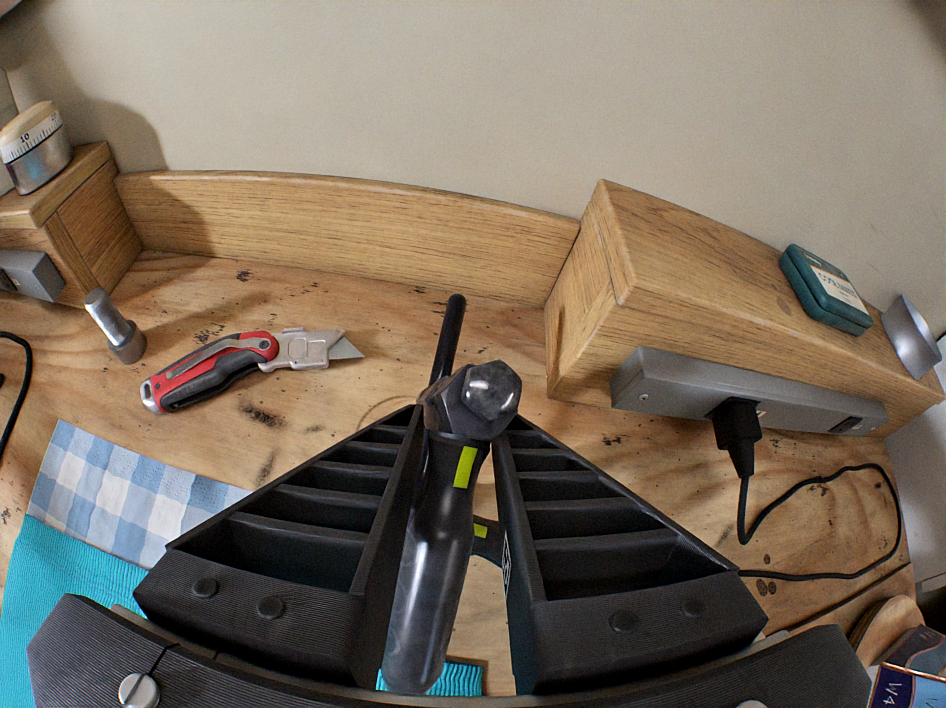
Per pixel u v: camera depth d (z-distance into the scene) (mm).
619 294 174
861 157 147
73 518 143
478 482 223
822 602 181
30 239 157
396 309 289
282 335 243
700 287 171
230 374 225
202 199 237
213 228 262
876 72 94
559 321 264
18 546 108
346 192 235
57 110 131
